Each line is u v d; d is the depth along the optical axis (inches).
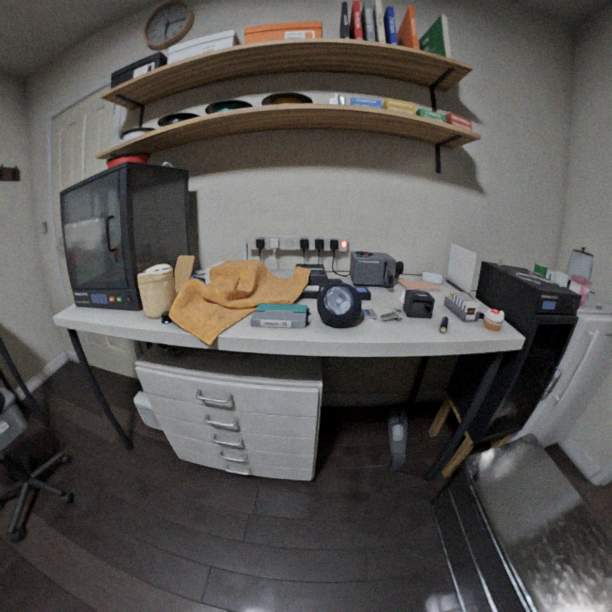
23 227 37.69
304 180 36.94
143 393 41.68
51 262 46.18
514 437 27.65
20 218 36.01
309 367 28.90
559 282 24.28
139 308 25.72
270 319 22.68
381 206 37.45
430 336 20.85
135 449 36.50
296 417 27.21
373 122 27.55
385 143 33.09
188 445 32.47
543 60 18.15
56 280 48.33
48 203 38.67
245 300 26.32
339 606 14.07
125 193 20.45
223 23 23.45
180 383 26.93
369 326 23.01
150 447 38.06
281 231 40.47
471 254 30.00
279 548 22.79
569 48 15.39
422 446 39.87
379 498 30.58
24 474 17.53
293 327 22.75
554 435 25.97
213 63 23.00
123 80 21.96
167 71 21.96
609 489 15.22
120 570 14.32
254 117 27.04
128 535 19.45
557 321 17.83
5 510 14.09
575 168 24.55
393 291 32.42
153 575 15.19
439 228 37.61
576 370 19.72
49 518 16.41
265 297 28.25
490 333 20.61
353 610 13.42
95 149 34.46
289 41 19.55
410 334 21.36
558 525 9.92
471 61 22.40
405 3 19.13
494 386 24.76
